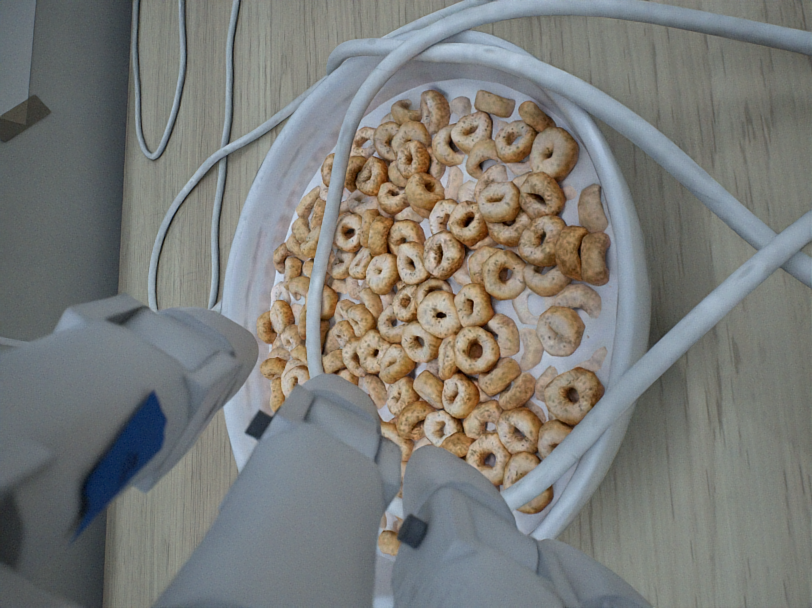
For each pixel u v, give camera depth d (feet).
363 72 0.644
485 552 0.183
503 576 0.173
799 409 0.505
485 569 0.175
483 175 0.560
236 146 1.169
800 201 0.520
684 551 0.555
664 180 0.604
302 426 0.192
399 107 0.635
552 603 0.175
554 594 0.181
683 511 0.559
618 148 0.642
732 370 0.543
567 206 0.509
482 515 0.215
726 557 0.531
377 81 0.565
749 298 0.540
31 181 1.506
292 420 0.193
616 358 0.406
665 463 0.575
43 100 1.555
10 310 1.431
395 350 0.610
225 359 0.205
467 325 0.545
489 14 0.512
